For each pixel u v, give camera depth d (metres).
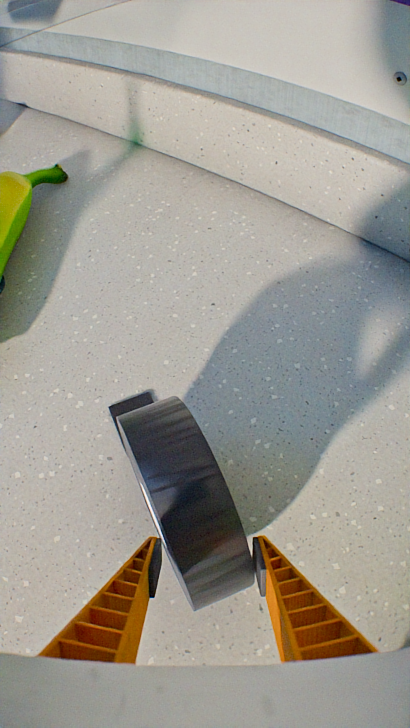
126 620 0.123
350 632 0.111
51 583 0.217
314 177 0.356
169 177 0.419
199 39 0.337
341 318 0.318
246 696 0.066
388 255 0.356
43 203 0.401
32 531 0.233
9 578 0.217
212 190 0.406
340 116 0.324
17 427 0.270
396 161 0.312
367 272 0.344
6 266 0.353
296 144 0.347
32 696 0.063
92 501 0.244
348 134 0.330
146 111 0.419
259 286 0.336
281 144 0.355
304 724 0.058
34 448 0.262
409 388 0.284
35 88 0.494
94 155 0.448
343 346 0.303
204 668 0.074
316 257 0.354
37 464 0.256
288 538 0.231
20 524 0.235
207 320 0.317
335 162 0.336
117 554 0.227
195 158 0.421
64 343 0.307
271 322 0.316
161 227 0.376
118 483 0.250
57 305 0.327
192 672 0.073
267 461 0.257
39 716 0.058
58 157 0.448
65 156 0.449
